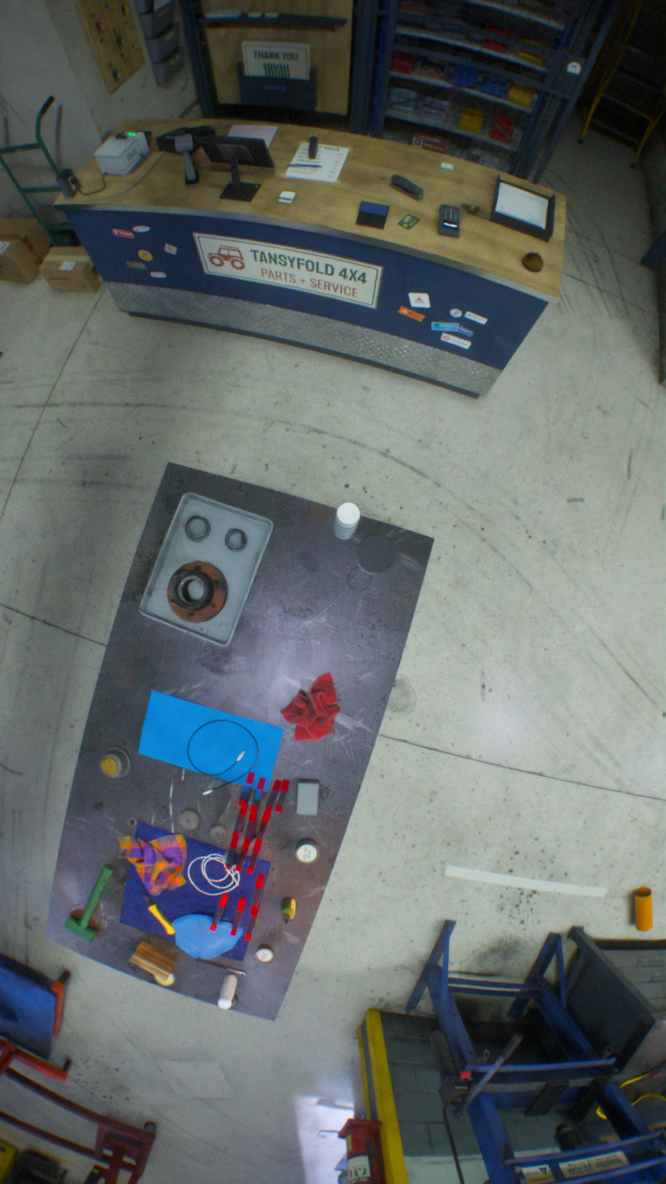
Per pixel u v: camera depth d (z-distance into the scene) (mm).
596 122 2423
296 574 1413
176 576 1326
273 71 1845
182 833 1334
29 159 1794
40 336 2428
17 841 2135
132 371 2393
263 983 1279
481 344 1878
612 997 1574
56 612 2261
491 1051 1752
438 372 2205
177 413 2365
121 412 2368
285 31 1563
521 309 1575
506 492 2322
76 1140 1848
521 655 2240
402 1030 1889
